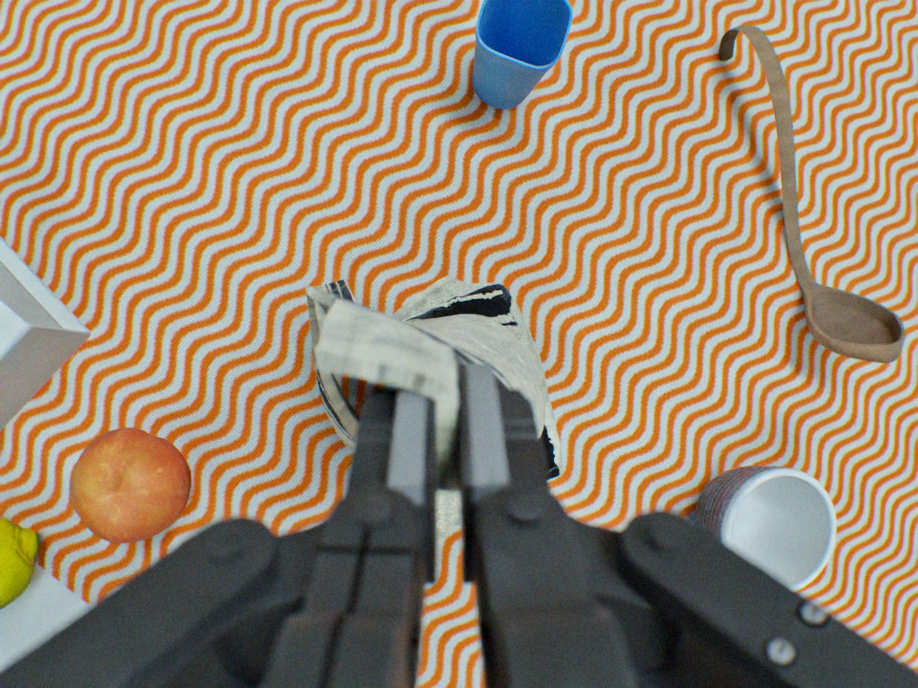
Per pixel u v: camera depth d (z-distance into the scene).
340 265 0.502
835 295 0.533
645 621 0.078
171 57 0.493
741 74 0.554
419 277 0.509
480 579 0.086
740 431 0.537
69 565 0.465
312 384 0.495
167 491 0.419
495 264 0.517
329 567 0.075
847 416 0.551
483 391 0.111
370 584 0.073
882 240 0.564
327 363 0.108
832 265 0.556
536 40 0.484
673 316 0.534
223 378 0.487
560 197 0.527
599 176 0.532
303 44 0.506
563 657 0.059
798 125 0.559
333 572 0.074
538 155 0.526
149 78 0.490
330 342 0.110
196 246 0.489
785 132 0.509
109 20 0.488
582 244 0.527
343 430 0.400
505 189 0.521
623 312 0.529
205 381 0.485
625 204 0.533
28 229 0.473
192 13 0.496
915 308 0.565
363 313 0.133
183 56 0.494
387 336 0.118
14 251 0.470
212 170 0.493
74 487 0.405
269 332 0.493
